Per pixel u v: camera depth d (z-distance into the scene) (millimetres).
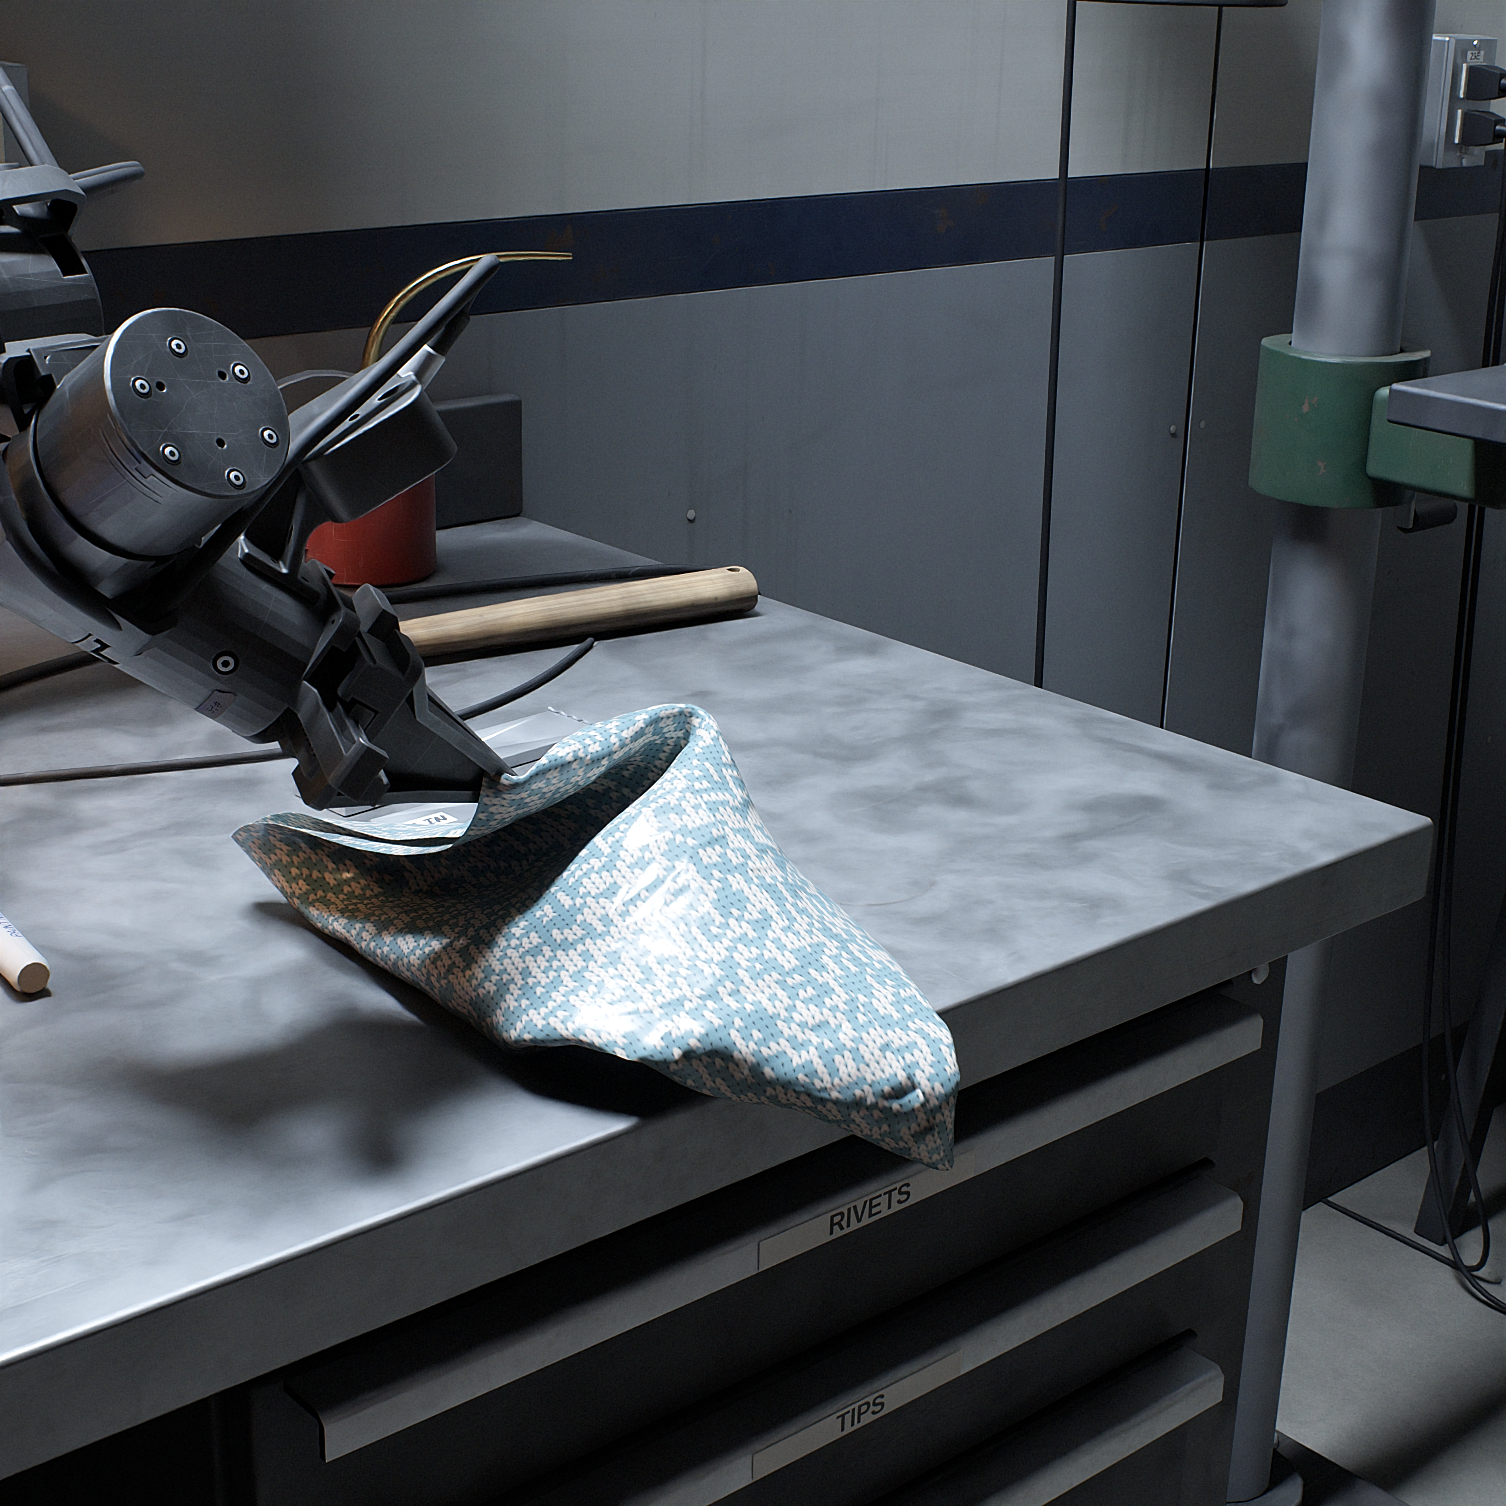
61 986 878
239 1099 798
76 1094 799
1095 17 1845
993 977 904
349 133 1444
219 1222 722
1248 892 994
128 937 921
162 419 681
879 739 1164
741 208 1663
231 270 1416
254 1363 709
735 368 1698
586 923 823
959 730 1180
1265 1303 1841
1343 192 1568
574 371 1605
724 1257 838
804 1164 891
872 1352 935
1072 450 1963
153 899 957
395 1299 739
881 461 1820
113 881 973
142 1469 816
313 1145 769
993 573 1938
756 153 1658
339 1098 800
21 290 734
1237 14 1955
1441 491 1552
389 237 1482
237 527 736
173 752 1123
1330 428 1596
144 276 1380
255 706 768
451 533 1526
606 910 825
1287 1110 1785
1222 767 1137
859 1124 800
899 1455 979
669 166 1611
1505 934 2372
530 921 836
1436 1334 2318
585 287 1592
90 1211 726
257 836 930
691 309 1657
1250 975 1082
